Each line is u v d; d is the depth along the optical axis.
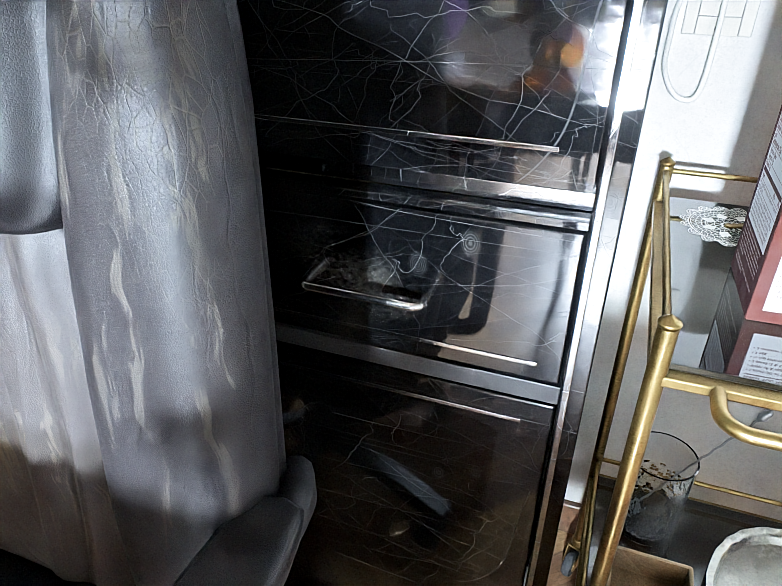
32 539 0.546
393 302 0.536
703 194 0.836
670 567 0.838
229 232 0.335
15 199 0.342
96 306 0.351
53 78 0.311
